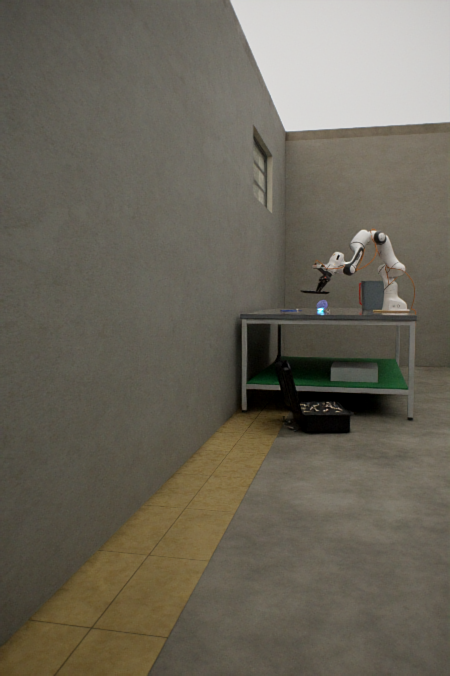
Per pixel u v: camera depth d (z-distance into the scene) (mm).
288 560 1979
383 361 5733
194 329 3262
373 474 2916
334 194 7242
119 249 2204
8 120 1487
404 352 7219
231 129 4137
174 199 2862
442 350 7124
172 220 2836
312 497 2589
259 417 4243
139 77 2376
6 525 1508
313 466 3051
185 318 3084
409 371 4120
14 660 1437
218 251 3805
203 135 3383
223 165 3906
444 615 1640
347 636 1541
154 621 1608
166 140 2727
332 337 7388
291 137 7295
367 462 3122
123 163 2227
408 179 7047
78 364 1890
